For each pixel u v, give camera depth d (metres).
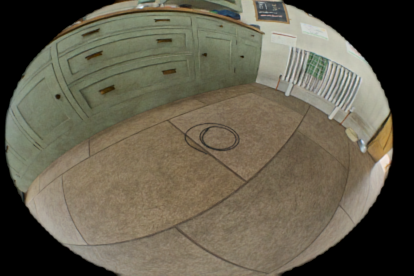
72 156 0.455
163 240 0.203
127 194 0.335
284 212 0.251
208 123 0.615
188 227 0.251
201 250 0.172
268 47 0.741
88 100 0.433
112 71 0.404
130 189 0.353
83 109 0.439
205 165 0.434
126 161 0.450
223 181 0.381
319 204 0.223
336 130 0.556
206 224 0.260
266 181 0.362
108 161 0.446
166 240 0.204
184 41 0.468
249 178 0.382
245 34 0.556
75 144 0.518
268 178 0.371
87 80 0.343
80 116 0.449
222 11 0.324
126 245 0.151
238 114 0.680
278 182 0.351
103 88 0.450
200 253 0.160
